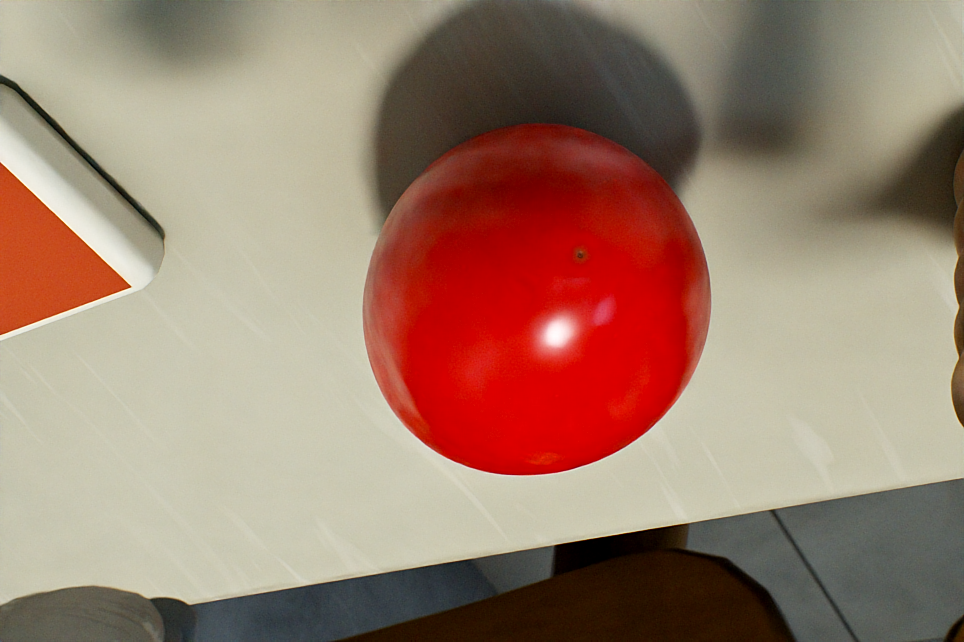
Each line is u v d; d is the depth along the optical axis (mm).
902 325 191
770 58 168
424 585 1518
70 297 196
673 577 443
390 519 229
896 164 175
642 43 169
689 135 177
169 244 199
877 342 193
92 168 191
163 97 183
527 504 223
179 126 186
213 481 229
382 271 161
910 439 204
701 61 170
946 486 1427
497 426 156
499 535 228
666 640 436
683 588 440
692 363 160
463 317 152
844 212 181
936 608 1543
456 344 153
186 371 214
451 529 229
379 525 230
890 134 173
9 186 185
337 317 203
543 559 1577
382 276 161
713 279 190
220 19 175
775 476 212
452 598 1552
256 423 219
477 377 153
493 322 150
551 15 169
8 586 254
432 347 155
